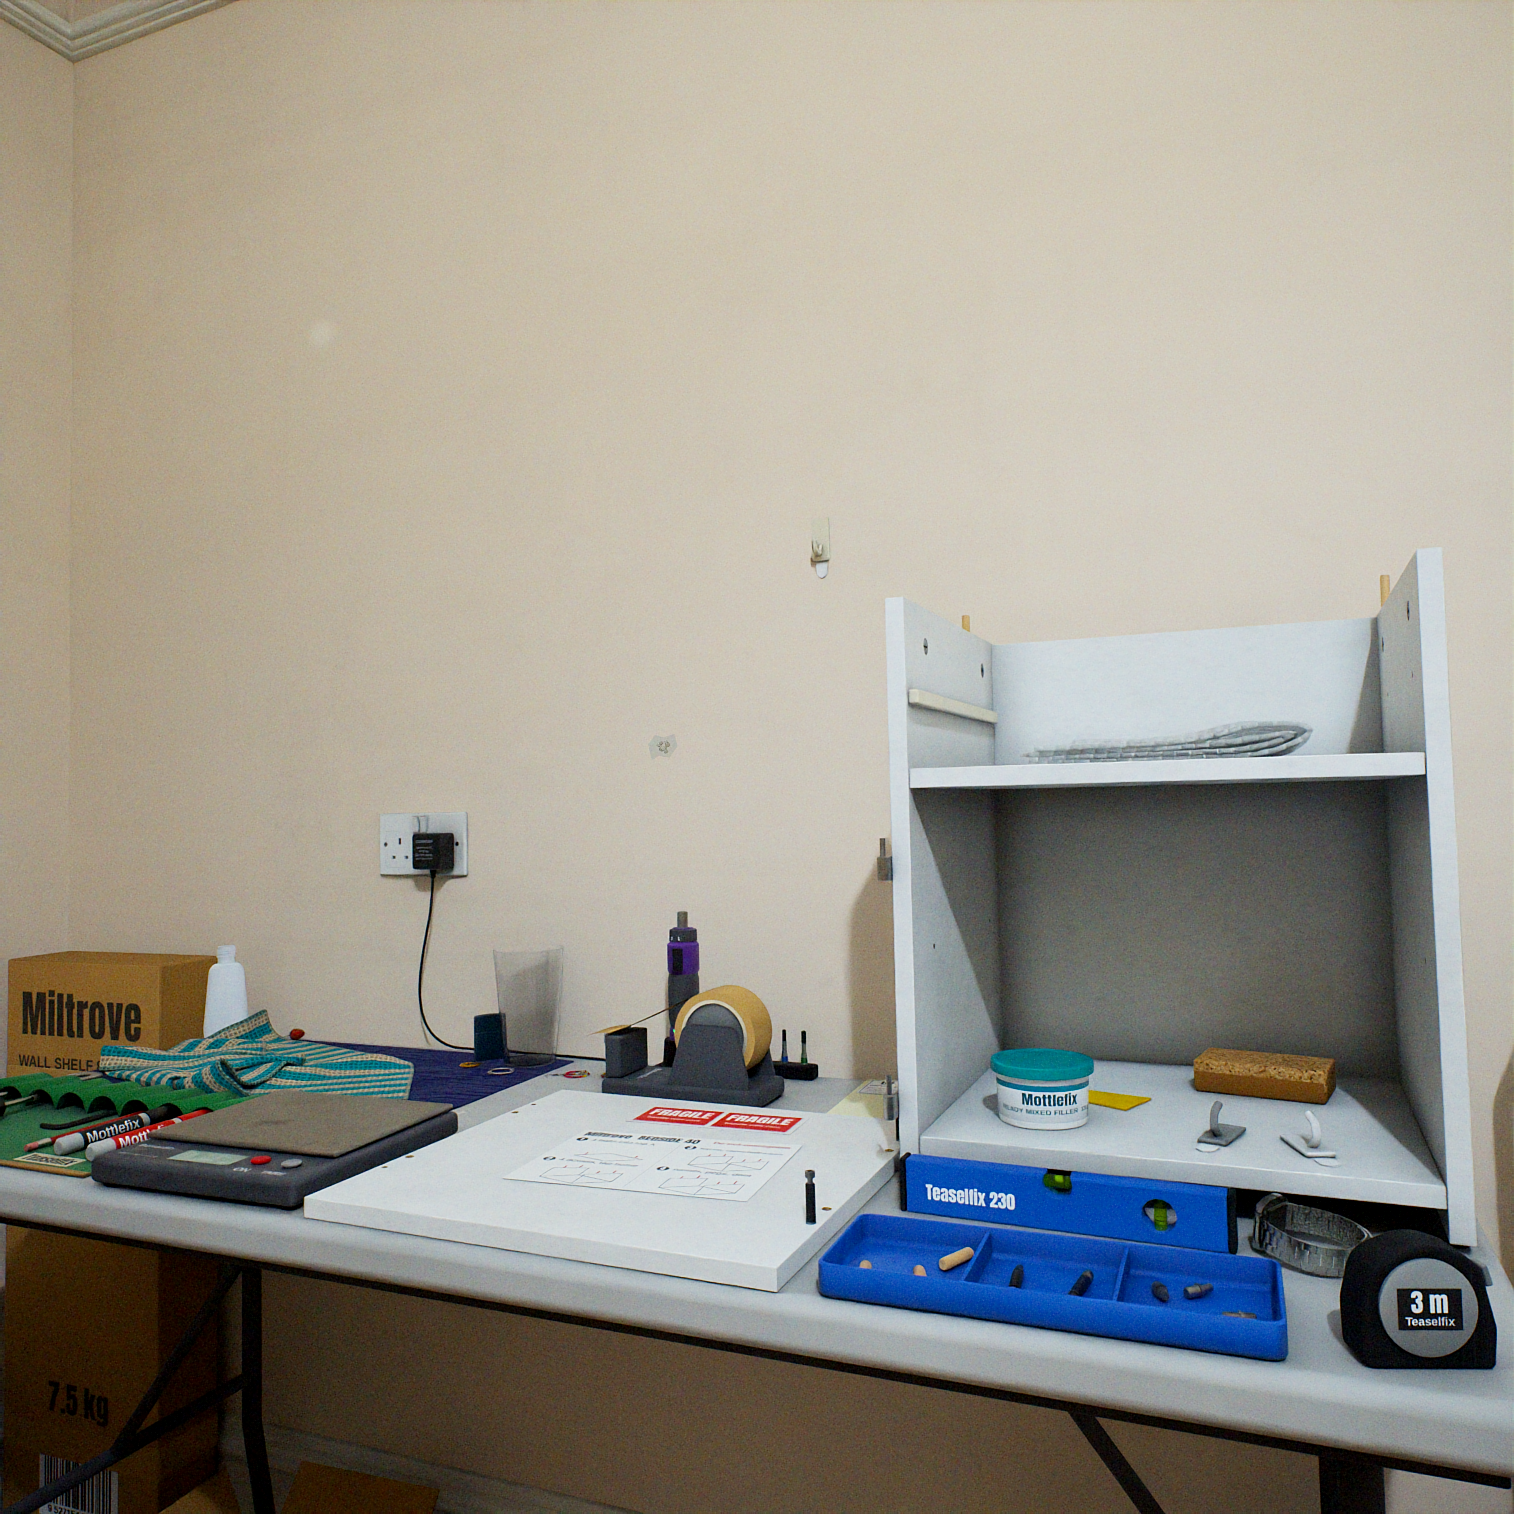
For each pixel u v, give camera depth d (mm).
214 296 1834
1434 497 1173
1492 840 1144
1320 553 1212
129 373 1901
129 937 1856
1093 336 1309
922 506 1378
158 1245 1023
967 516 1357
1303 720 1151
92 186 1951
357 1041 1673
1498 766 1144
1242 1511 1208
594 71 1576
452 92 1667
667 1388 1466
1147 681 1211
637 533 1525
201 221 1850
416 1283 869
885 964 1376
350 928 1685
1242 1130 935
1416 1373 641
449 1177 967
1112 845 1219
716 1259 783
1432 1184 809
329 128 1754
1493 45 1167
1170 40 1288
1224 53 1266
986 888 1209
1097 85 1317
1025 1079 964
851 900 1395
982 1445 1313
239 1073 1377
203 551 1824
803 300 1446
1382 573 1189
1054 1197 866
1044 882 1245
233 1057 1480
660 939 1492
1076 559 1307
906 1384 1349
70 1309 1681
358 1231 897
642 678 1515
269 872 1748
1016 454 1337
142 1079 1365
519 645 1590
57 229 1941
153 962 1674
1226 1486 1215
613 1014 1514
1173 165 1282
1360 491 1199
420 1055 1526
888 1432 1355
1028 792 1255
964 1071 1096
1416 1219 871
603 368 1554
